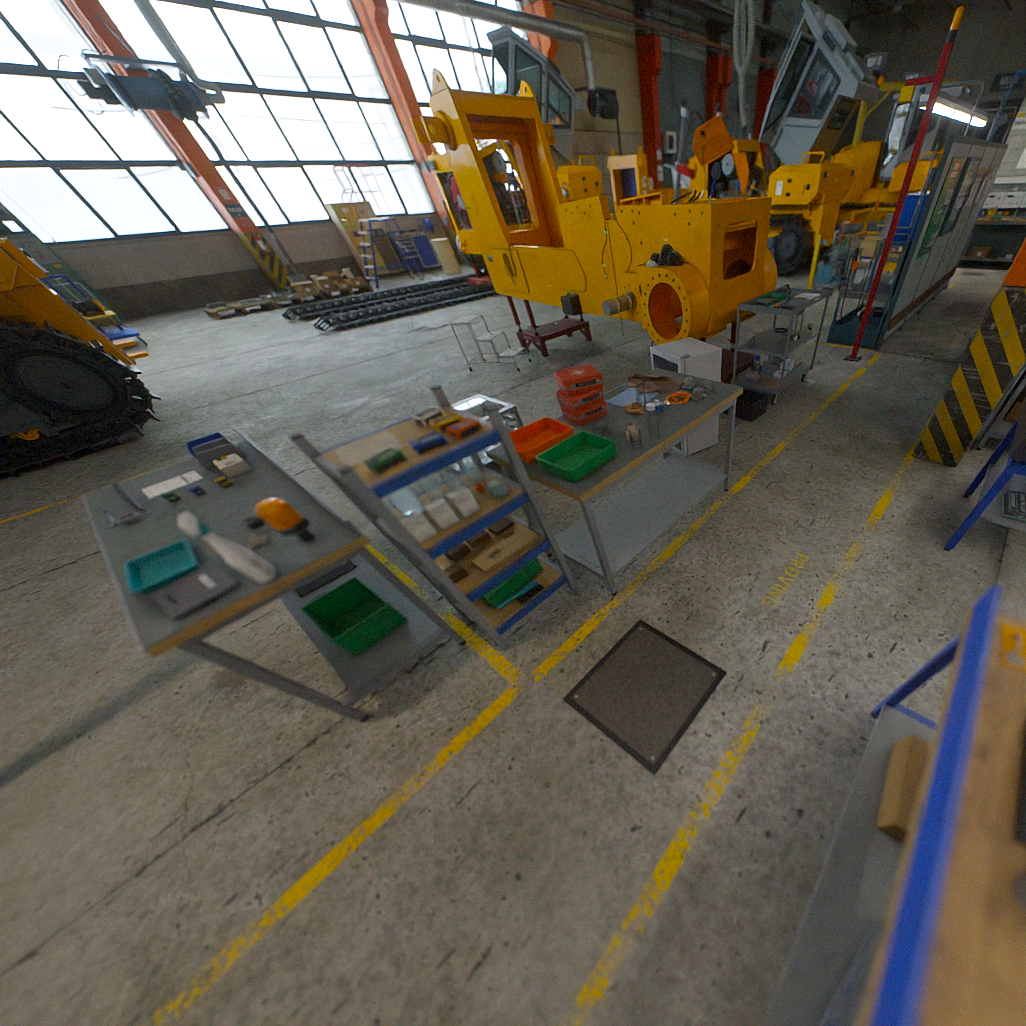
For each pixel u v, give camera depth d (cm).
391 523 130.2
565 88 866.8
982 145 480.9
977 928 63.3
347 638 178.9
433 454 135.1
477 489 171.6
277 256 950.5
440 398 161.7
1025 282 225.9
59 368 355.3
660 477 289.7
